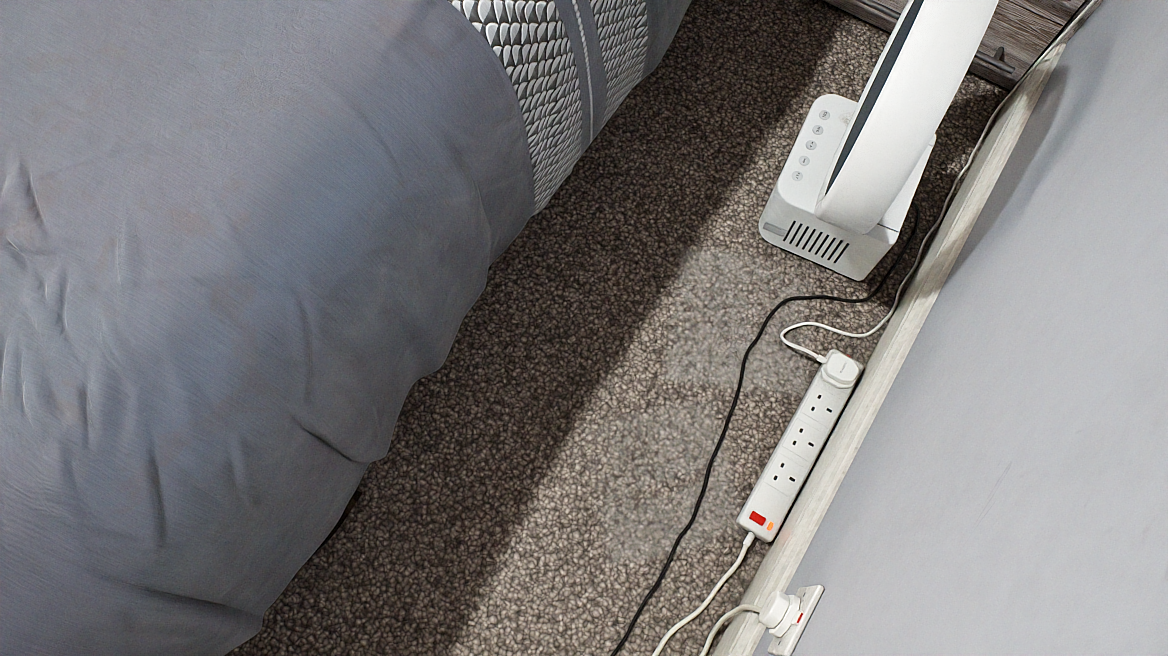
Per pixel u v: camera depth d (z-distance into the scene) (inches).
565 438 51.49
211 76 32.36
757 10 61.79
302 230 31.11
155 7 33.39
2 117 32.33
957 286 44.38
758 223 56.15
